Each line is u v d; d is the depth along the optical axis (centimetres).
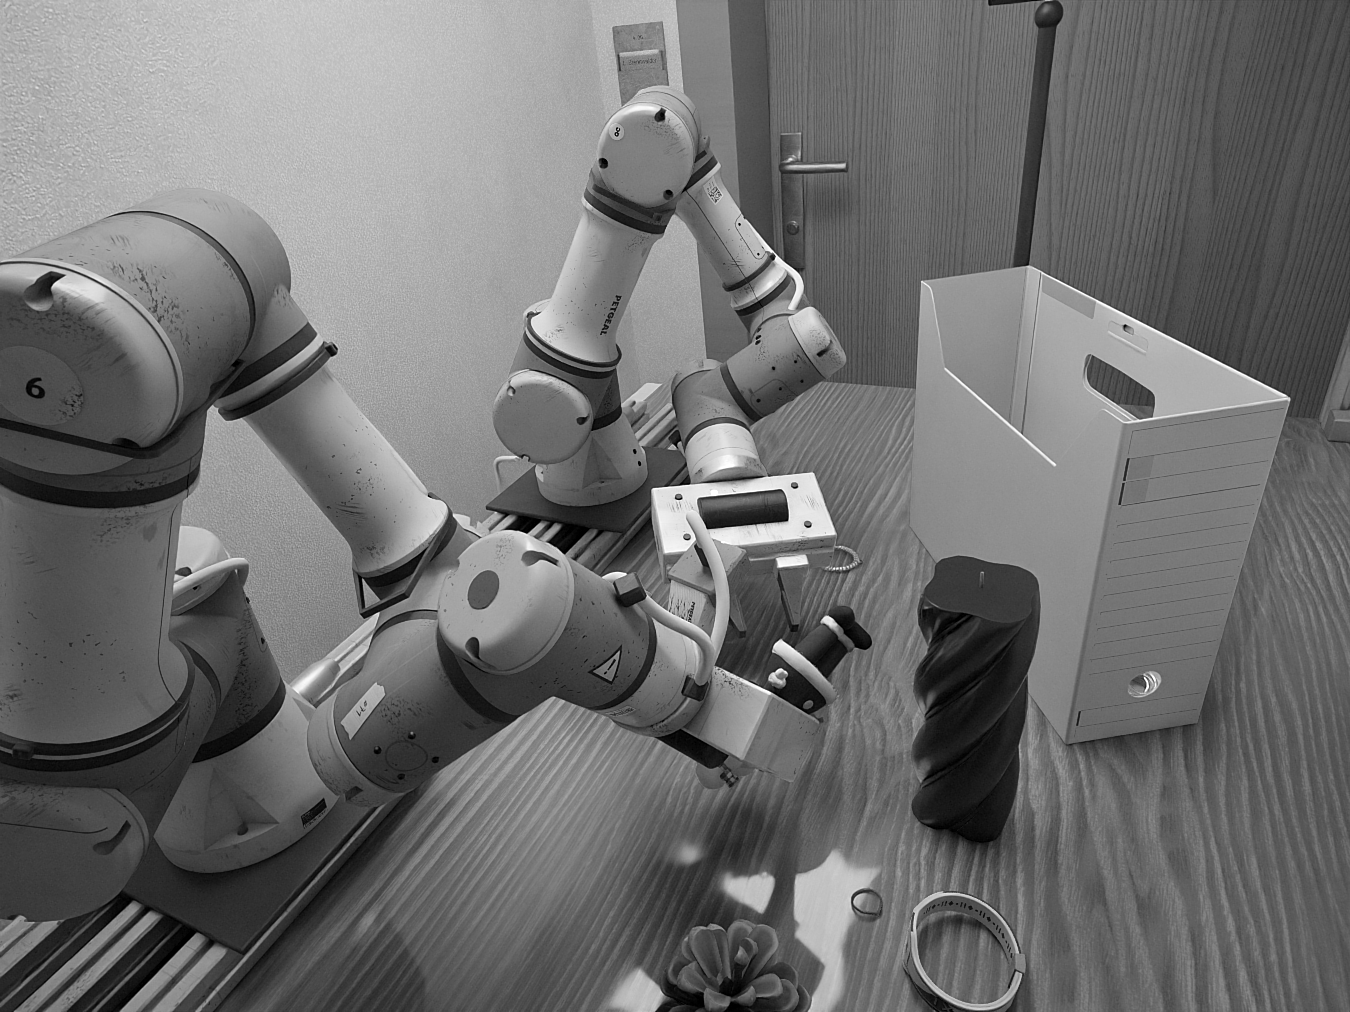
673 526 67.1
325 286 103.5
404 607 45.3
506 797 63.9
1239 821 56.1
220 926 52.9
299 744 58.2
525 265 136.9
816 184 154.8
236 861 56.2
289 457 44.0
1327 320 130.5
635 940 53.1
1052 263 143.6
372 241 108.9
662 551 65.6
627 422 95.4
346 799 41.3
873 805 60.0
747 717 45.5
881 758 63.5
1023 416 82.6
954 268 151.1
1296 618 72.1
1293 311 131.8
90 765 38.7
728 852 57.8
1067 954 49.7
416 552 47.0
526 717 71.1
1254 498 53.6
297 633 107.7
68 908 41.0
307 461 44.0
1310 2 114.2
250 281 38.6
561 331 74.1
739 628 62.4
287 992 52.6
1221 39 120.0
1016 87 133.6
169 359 30.8
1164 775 59.7
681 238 155.4
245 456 97.4
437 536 47.5
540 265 140.4
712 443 72.3
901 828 58.1
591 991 50.6
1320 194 123.5
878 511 93.2
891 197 150.0
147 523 35.4
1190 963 48.7
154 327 30.2
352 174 104.6
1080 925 51.1
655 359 171.3
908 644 74.1
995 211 143.6
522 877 57.8
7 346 28.5
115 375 29.3
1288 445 96.5
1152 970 48.5
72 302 28.1
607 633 39.7
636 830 60.2
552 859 58.8
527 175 134.0
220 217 39.2
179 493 35.6
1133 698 61.3
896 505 93.9
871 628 76.4
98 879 40.3
